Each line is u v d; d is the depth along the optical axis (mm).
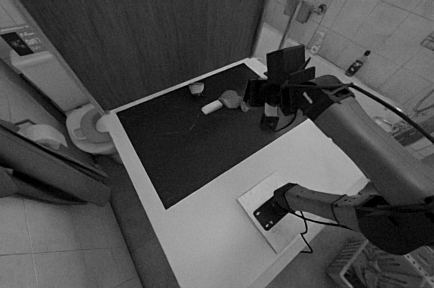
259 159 728
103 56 637
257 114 860
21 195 597
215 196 637
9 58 993
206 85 954
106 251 900
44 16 480
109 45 622
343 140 271
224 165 704
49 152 603
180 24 711
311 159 741
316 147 775
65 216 751
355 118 258
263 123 443
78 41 563
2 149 455
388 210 248
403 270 1052
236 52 1020
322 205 373
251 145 762
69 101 1186
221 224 588
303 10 1390
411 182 216
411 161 229
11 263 451
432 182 212
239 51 1028
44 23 490
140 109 838
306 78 330
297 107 346
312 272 1145
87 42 579
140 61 730
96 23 556
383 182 241
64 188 654
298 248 565
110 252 931
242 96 923
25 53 930
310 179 692
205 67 968
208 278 510
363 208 288
